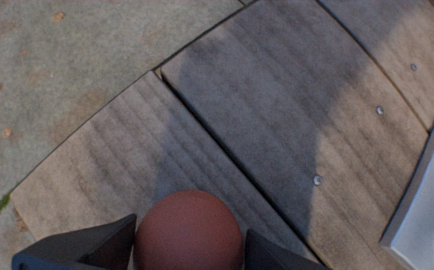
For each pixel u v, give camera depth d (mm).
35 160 949
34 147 958
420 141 210
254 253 135
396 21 234
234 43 213
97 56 1047
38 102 993
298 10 224
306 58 215
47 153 959
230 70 208
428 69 227
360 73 217
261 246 127
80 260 78
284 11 223
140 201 185
